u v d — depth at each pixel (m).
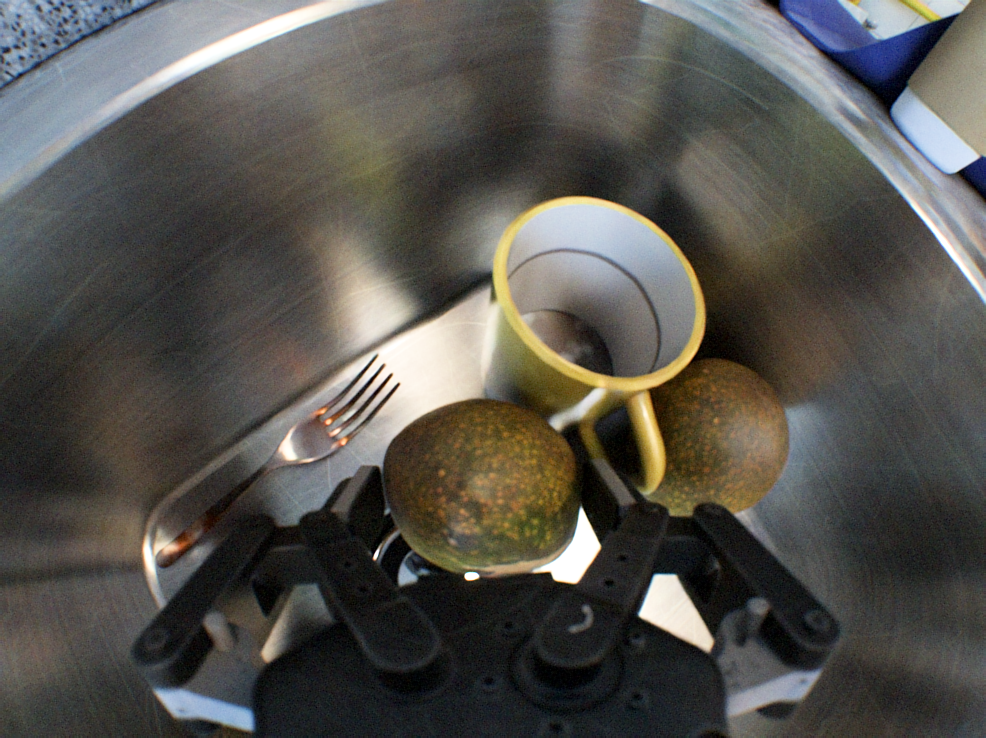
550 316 0.222
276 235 0.114
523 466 0.118
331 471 0.188
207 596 0.058
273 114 0.079
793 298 0.118
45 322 0.065
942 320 0.066
